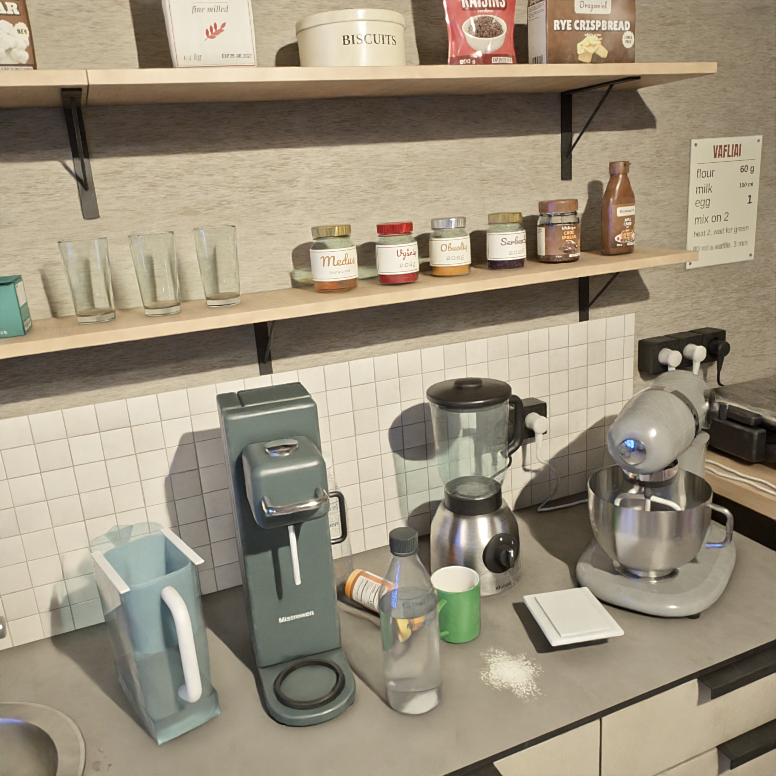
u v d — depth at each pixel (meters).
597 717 0.991
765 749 1.124
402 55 1.102
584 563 1.296
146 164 1.143
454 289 1.185
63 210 1.112
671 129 1.526
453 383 1.272
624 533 1.165
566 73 1.151
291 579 1.067
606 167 1.484
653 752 1.062
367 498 1.434
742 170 1.624
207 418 1.269
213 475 1.298
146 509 1.265
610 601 1.210
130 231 1.157
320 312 1.103
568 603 1.163
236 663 1.145
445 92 1.260
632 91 1.467
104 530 1.243
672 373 1.308
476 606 1.146
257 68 0.968
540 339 1.510
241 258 1.236
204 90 1.019
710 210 1.614
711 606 1.201
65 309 1.146
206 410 1.265
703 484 1.234
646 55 1.460
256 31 1.162
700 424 1.227
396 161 1.304
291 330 1.300
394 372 1.393
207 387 1.257
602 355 1.585
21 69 0.919
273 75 0.978
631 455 1.121
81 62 1.076
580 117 1.433
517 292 1.470
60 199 1.107
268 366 1.294
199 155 1.171
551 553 1.402
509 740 0.950
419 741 0.959
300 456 0.922
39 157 1.083
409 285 1.202
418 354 1.405
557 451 1.597
